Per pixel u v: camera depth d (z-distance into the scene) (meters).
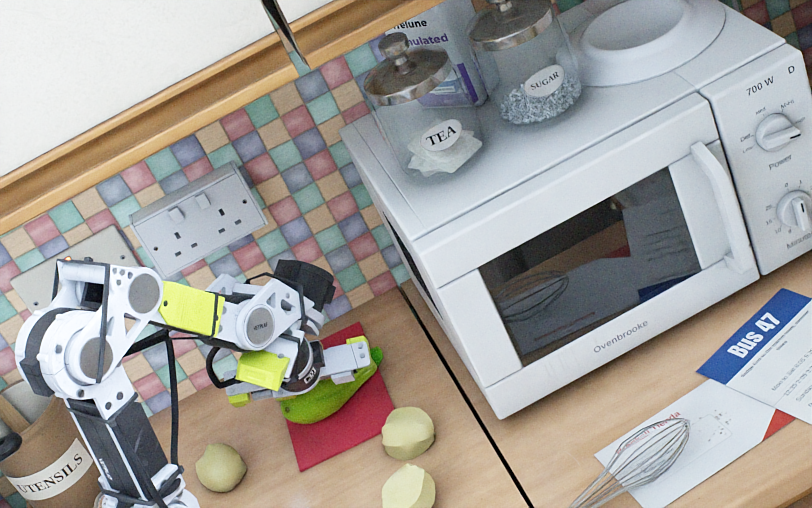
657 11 1.371
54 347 1.051
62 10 1.051
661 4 1.380
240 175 1.481
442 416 1.412
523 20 1.242
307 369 1.319
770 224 1.323
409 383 1.481
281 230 1.564
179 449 1.555
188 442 1.559
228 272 1.570
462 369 1.463
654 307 1.330
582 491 1.240
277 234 1.565
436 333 1.536
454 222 1.235
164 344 1.592
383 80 1.253
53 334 1.056
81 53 1.073
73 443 1.492
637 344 1.347
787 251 1.347
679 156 1.248
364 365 1.370
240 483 1.457
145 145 1.120
